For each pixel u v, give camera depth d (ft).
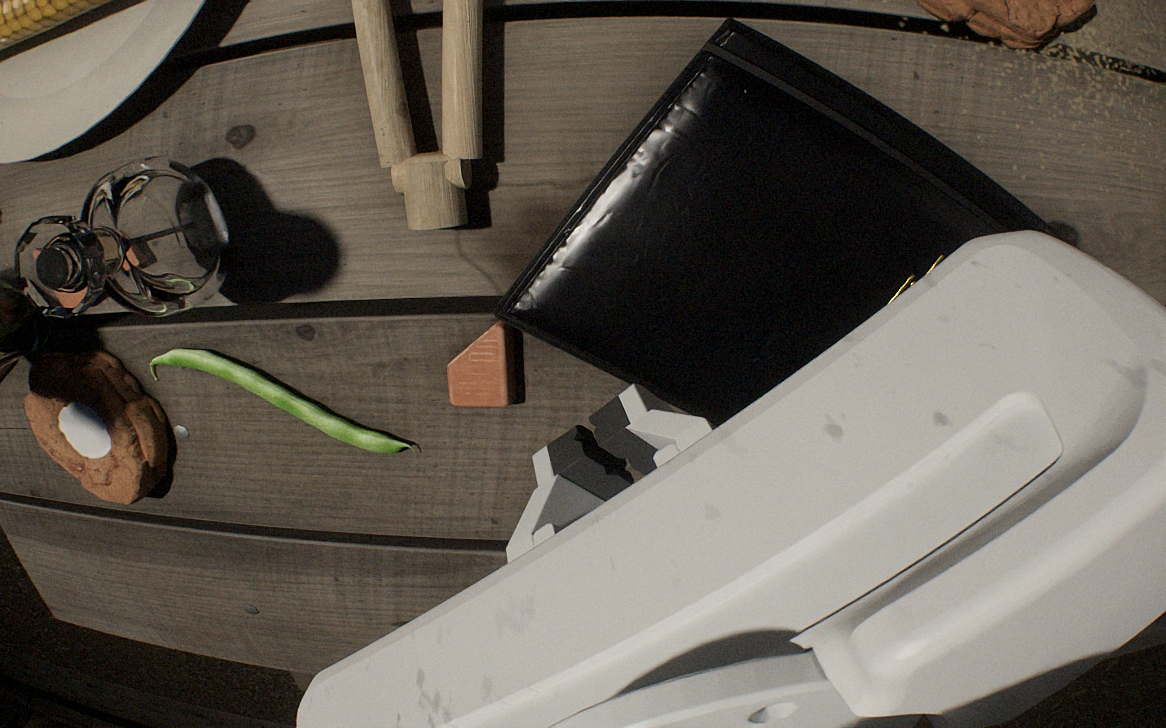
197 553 1.262
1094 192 0.849
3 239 1.019
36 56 0.858
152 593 1.337
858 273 0.856
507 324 0.994
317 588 1.262
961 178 0.803
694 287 0.884
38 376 1.053
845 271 0.857
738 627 0.319
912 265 0.846
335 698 0.479
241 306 1.148
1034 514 0.214
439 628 0.462
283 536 1.228
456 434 1.095
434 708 0.402
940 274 0.378
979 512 0.272
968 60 0.797
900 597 0.228
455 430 1.092
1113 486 0.197
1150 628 1.202
